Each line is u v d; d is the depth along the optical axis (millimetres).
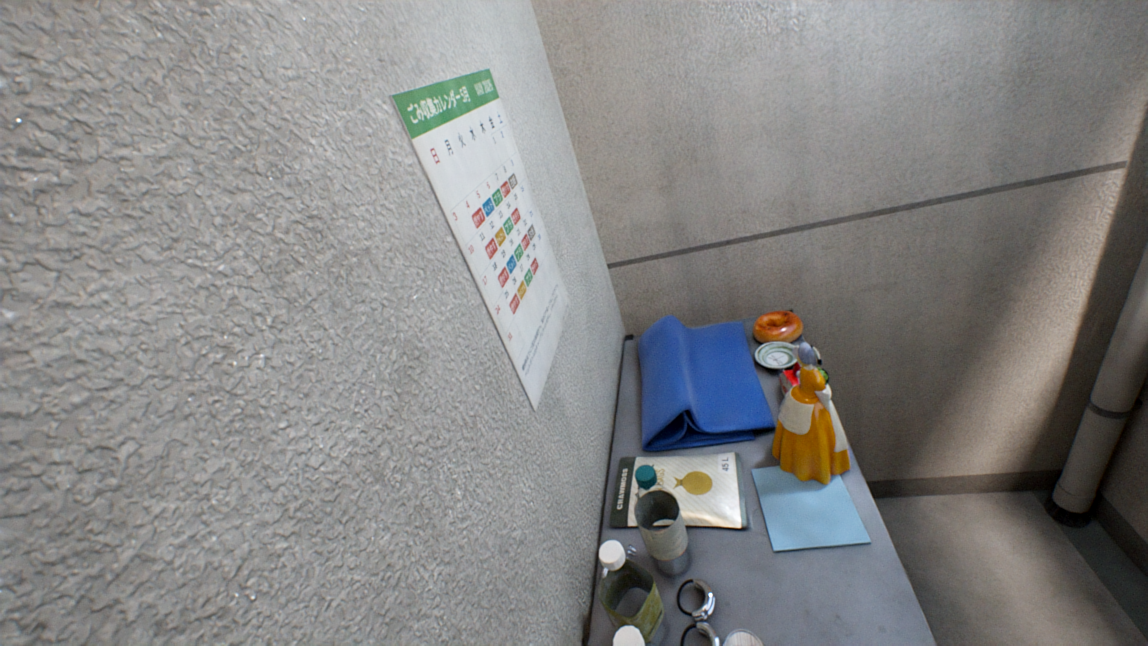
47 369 188
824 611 626
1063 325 1198
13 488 175
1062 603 1262
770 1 914
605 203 1187
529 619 543
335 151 362
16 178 188
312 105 347
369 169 397
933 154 1023
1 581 168
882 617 603
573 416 810
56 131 203
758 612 647
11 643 168
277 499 273
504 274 620
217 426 247
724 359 1085
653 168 1122
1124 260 1090
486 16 714
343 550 311
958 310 1215
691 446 921
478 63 656
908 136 1010
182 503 226
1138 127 945
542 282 757
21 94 194
